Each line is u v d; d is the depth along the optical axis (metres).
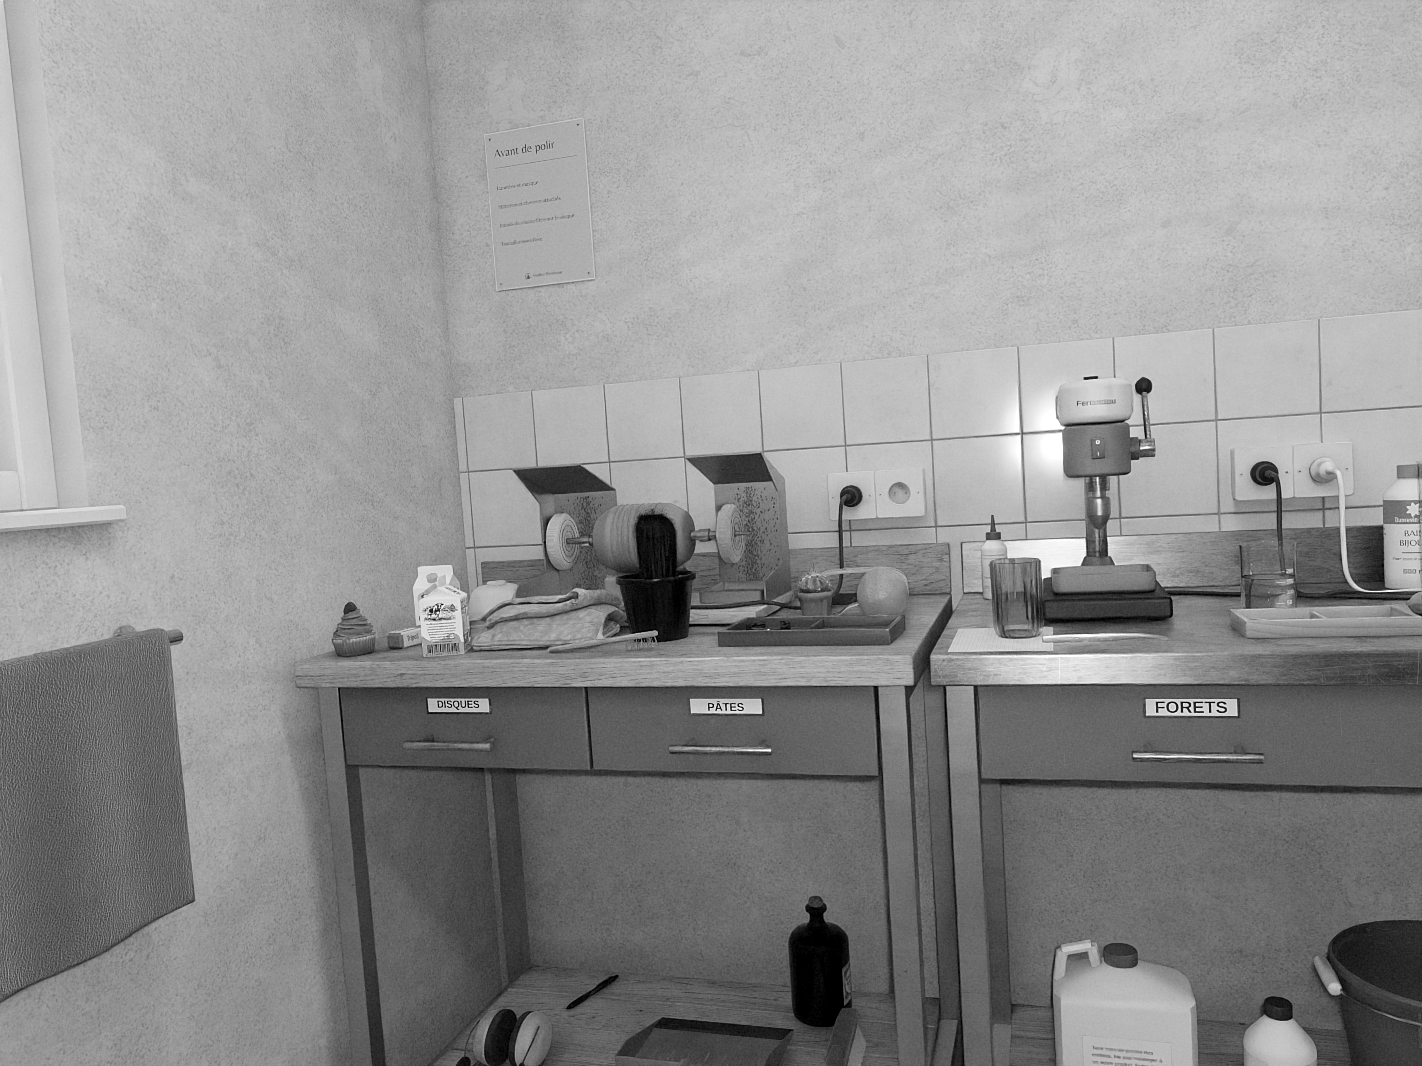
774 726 1.455
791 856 2.069
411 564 2.023
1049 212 1.835
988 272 1.872
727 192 1.993
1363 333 1.713
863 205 1.924
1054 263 1.840
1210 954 1.864
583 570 2.061
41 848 1.177
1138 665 1.286
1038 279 1.849
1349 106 1.694
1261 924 1.836
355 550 1.861
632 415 2.081
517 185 2.107
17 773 1.155
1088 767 1.341
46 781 1.183
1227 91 1.741
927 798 1.983
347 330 1.866
